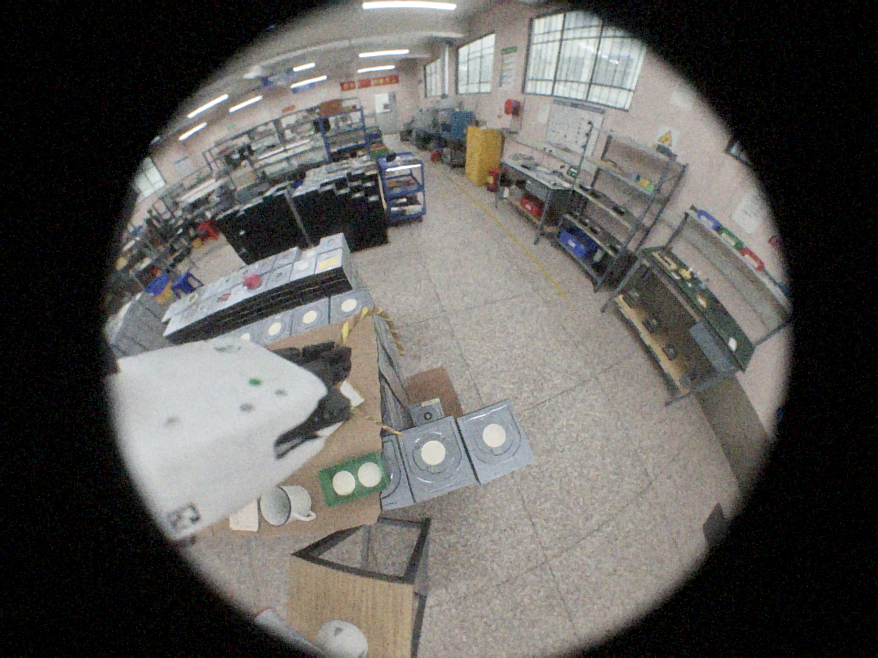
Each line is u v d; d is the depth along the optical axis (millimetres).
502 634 590
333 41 1824
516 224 2846
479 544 950
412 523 933
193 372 59
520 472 1192
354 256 2429
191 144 3621
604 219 1984
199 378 58
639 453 1165
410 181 2665
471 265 2289
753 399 774
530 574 815
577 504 1037
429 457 446
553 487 1119
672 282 1132
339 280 1023
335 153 3847
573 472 1160
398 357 1672
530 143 2490
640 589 597
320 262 984
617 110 1206
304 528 330
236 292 895
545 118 2054
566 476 1151
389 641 253
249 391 70
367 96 5410
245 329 652
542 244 2569
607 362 1614
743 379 871
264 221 2064
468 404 1462
